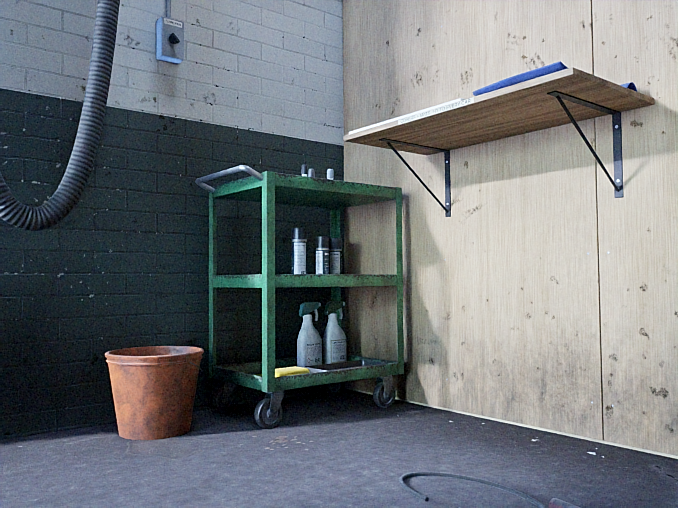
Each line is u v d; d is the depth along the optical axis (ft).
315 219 8.998
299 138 8.880
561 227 6.406
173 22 7.535
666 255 5.574
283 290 8.601
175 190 7.669
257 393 8.275
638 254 5.773
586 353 6.156
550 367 6.468
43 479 5.067
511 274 6.877
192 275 7.763
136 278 7.318
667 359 5.546
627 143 5.880
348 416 7.341
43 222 6.216
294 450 5.881
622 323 5.877
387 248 8.478
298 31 8.949
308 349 8.147
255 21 8.499
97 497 4.632
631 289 5.817
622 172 5.905
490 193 7.130
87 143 6.508
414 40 8.162
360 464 5.416
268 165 8.533
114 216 7.187
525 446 5.961
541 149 6.614
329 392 8.619
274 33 8.687
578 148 6.277
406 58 8.273
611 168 5.998
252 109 8.411
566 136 6.386
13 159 6.549
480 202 7.241
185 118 7.793
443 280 7.664
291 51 8.856
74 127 6.950
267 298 6.670
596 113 5.985
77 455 5.766
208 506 4.429
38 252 6.663
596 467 5.279
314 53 9.114
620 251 5.909
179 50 7.570
